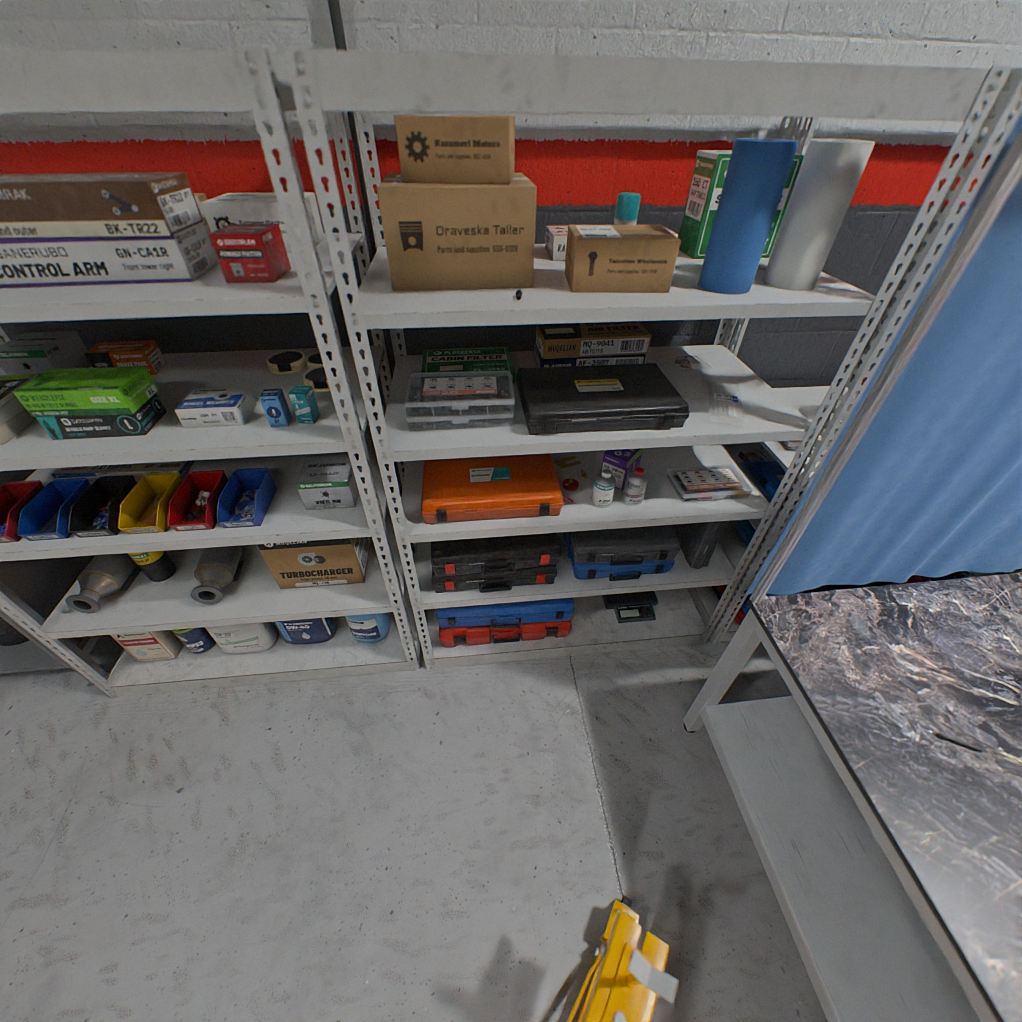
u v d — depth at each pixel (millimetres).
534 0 1116
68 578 1765
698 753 1661
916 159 1429
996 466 1015
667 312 999
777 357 1849
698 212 1248
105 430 1124
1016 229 671
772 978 1227
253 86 692
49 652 1670
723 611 1890
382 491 1466
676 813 1519
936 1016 1016
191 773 1595
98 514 1370
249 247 921
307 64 682
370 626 1821
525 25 1144
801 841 1266
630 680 1871
